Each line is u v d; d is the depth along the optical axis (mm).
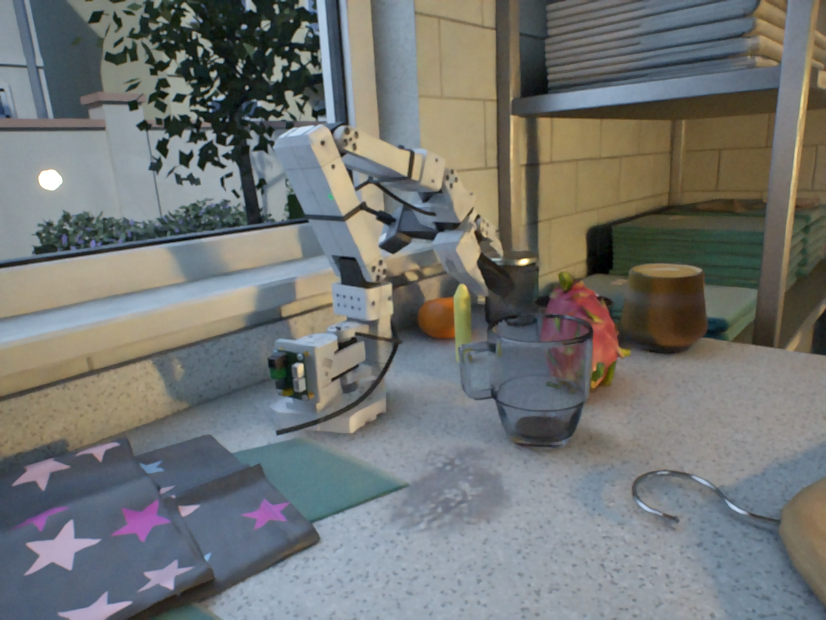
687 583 306
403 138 796
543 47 967
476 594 307
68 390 482
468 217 637
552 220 1070
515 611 294
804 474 398
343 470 431
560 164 1062
